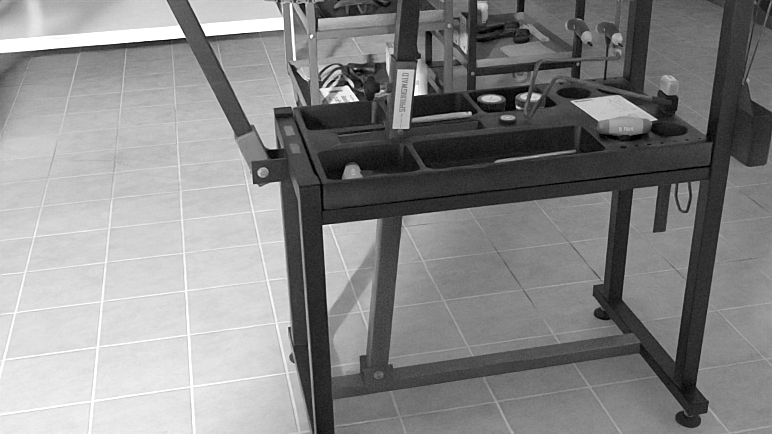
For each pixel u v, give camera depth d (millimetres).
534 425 1920
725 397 1987
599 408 1964
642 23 1915
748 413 1939
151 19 3956
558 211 2786
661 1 4960
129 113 3616
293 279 1999
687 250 2558
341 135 1736
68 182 3051
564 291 2382
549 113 1802
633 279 2428
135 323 2294
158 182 3036
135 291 2429
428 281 2441
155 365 2136
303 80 3450
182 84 3913
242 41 4463
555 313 2292
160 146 3310
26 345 2219
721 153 1677
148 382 2079
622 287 2196
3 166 3181
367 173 1626
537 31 3563
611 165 1639
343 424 1936
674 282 2410
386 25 2884
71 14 4060
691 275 1804
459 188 1594
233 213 2822
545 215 2764
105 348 2201
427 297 2371
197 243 2657
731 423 1912
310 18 2812
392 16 2890
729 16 1577
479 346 2175
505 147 1734
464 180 1590
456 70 3999
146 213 2835
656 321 2251
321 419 1742
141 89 3868
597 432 1896
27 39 3746
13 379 2100
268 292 2410
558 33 4465
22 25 3915
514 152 1742
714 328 2219
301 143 1713
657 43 4285
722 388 2015
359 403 1997
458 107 1927
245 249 2619
